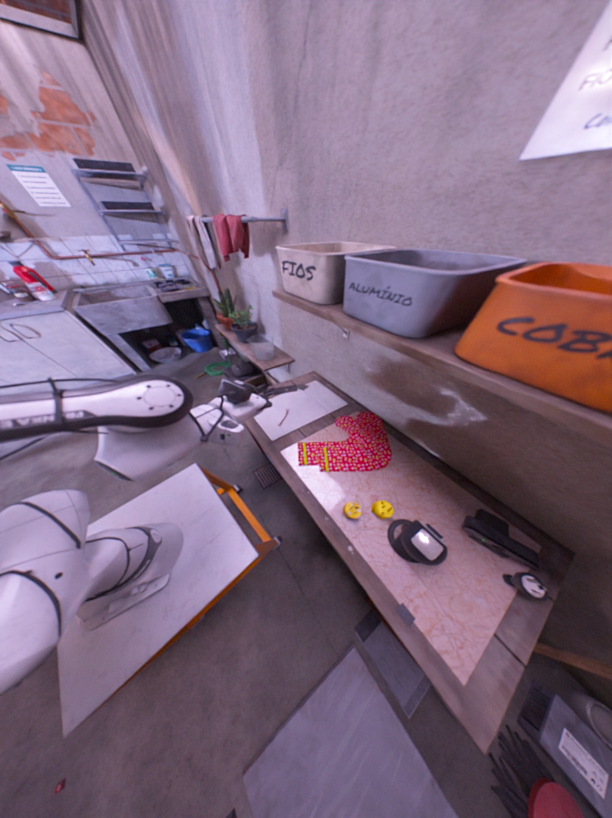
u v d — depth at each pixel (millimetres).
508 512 506
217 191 818
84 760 578
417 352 273
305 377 941
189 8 485
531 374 201
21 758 580
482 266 309
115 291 1792
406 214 363
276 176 545
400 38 267
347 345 686
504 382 215
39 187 1304
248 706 640
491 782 552
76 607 276
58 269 1588
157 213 1568
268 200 617
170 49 606
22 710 637
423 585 406
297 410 776
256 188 631
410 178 333
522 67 215
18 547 271
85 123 1237
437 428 568
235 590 840
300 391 861
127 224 1612
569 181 228
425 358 269
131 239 1681
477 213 295
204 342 2230
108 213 1524
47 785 552
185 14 502
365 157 366
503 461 466
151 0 564
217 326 1435
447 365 250
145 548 429
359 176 389
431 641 352
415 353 276
